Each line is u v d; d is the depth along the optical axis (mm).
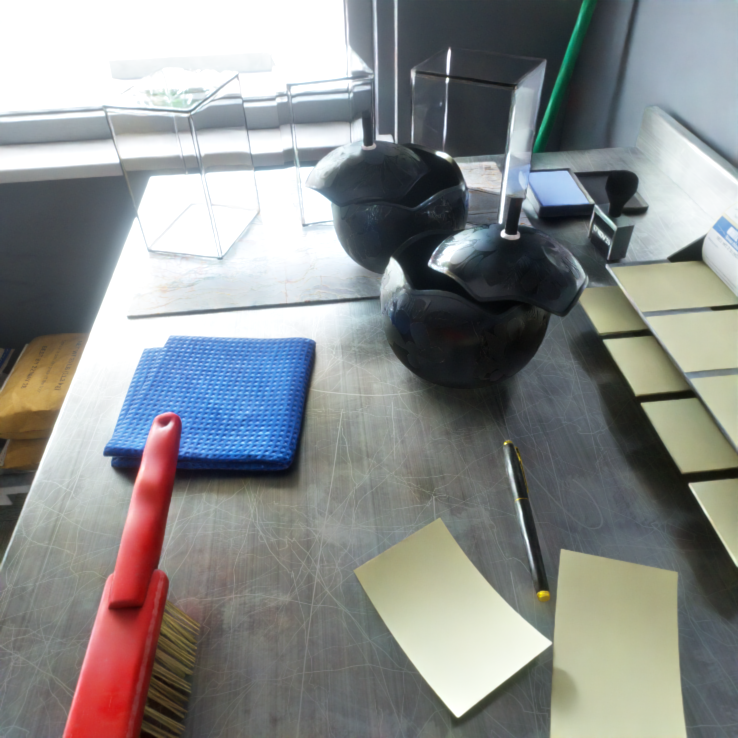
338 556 439
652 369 534
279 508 470
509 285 473
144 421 526
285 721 359
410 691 370
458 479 487
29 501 481
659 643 383
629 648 383
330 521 461
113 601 346
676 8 886
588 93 1194
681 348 521
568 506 465
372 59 1270
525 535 437
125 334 636
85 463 508
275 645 392
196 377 566
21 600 420
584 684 370
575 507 464
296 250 745
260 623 403
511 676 375
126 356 609
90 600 418
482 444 513
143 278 707
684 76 881
